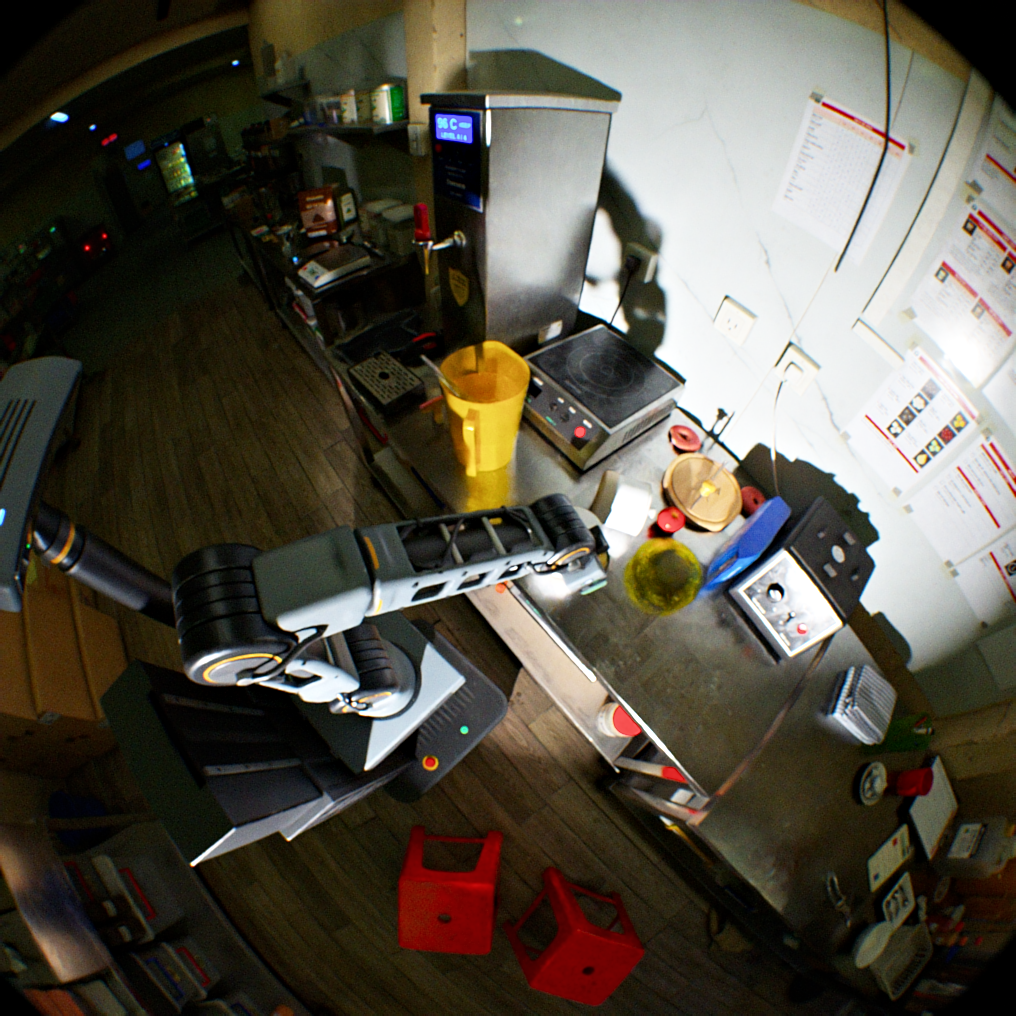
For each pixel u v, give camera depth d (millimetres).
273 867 1075
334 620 295
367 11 645
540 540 403
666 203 706
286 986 766
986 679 457
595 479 963
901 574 678
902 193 273
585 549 435
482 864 921
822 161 360
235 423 2098
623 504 808
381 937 969
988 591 437
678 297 869
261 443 2021
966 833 338
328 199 1481
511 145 522
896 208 304
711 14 238
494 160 536
